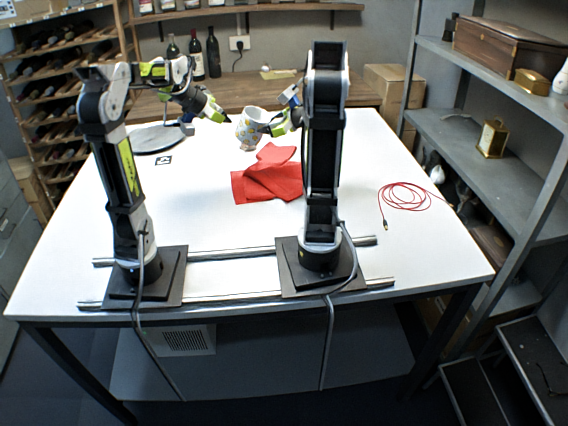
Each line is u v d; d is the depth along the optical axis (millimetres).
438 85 1796
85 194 1050
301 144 670
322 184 711
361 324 1412
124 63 534
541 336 1062
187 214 967
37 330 735
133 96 1693
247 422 1290
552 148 1067
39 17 1321
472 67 1012
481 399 1112
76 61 1582
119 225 661
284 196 1007
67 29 1512
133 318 654
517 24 1113
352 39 1975
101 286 756
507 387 1339
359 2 1834
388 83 1777
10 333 1427
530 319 1126
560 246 1067
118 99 537
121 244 698
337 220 690
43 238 881
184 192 1051
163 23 1745
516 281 1227
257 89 1730
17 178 1788
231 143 1294
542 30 998
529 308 1241
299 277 736
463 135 1382
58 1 1406
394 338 1352
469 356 1392
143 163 1193
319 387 925
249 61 1975
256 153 1202
